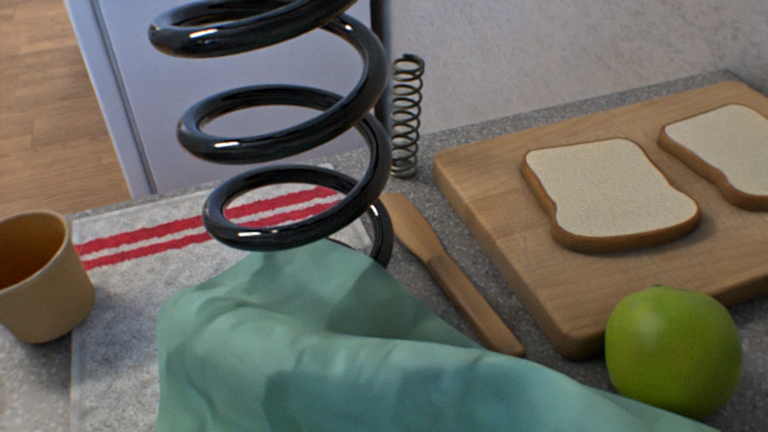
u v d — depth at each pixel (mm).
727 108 524
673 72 718
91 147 2183
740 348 323
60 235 411
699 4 659
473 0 1136
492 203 458
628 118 537
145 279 434
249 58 1510
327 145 1734
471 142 554
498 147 509
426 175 520
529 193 466
